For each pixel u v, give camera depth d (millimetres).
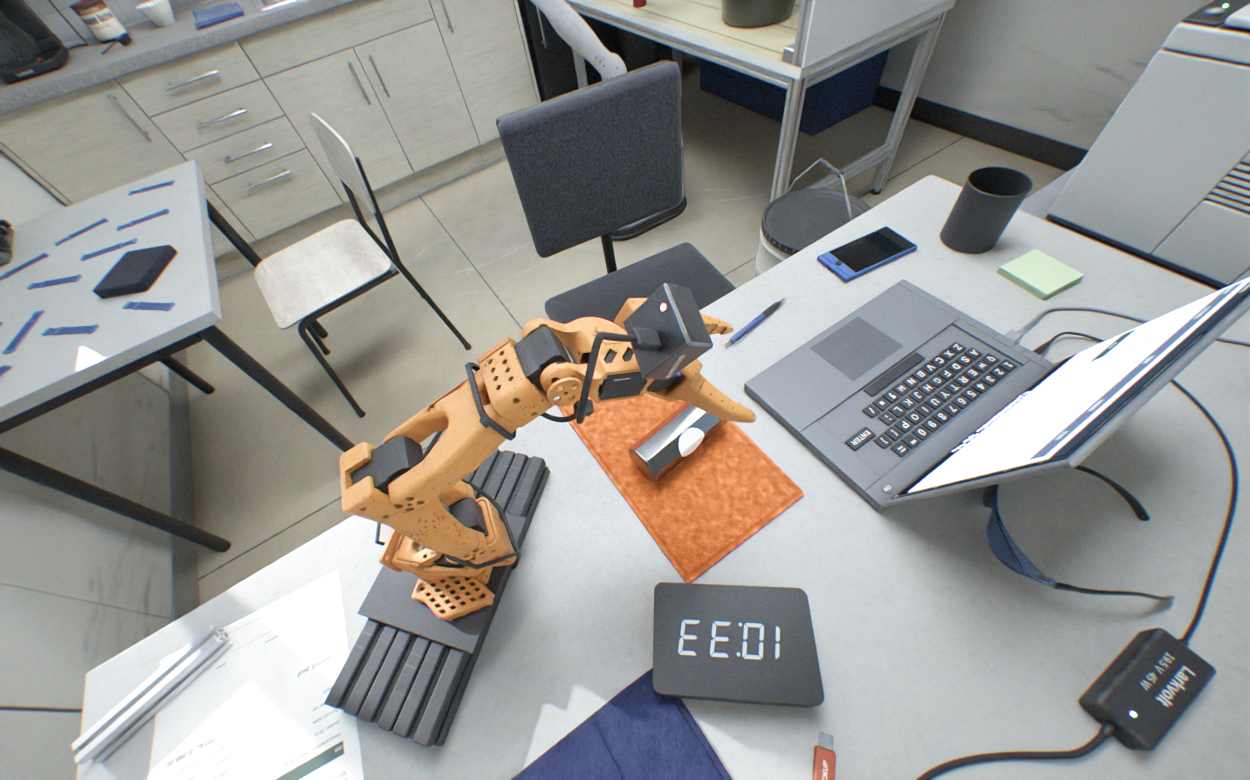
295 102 2038
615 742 451
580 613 526
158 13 1874
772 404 632
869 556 520
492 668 505
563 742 456
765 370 667
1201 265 713
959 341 656
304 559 609
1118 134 716
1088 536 503
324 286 1475
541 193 1031
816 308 747
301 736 491
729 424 639
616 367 304
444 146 2478
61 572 1074
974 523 526
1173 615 453
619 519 584
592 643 506
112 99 1720
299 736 491
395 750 473
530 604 539
